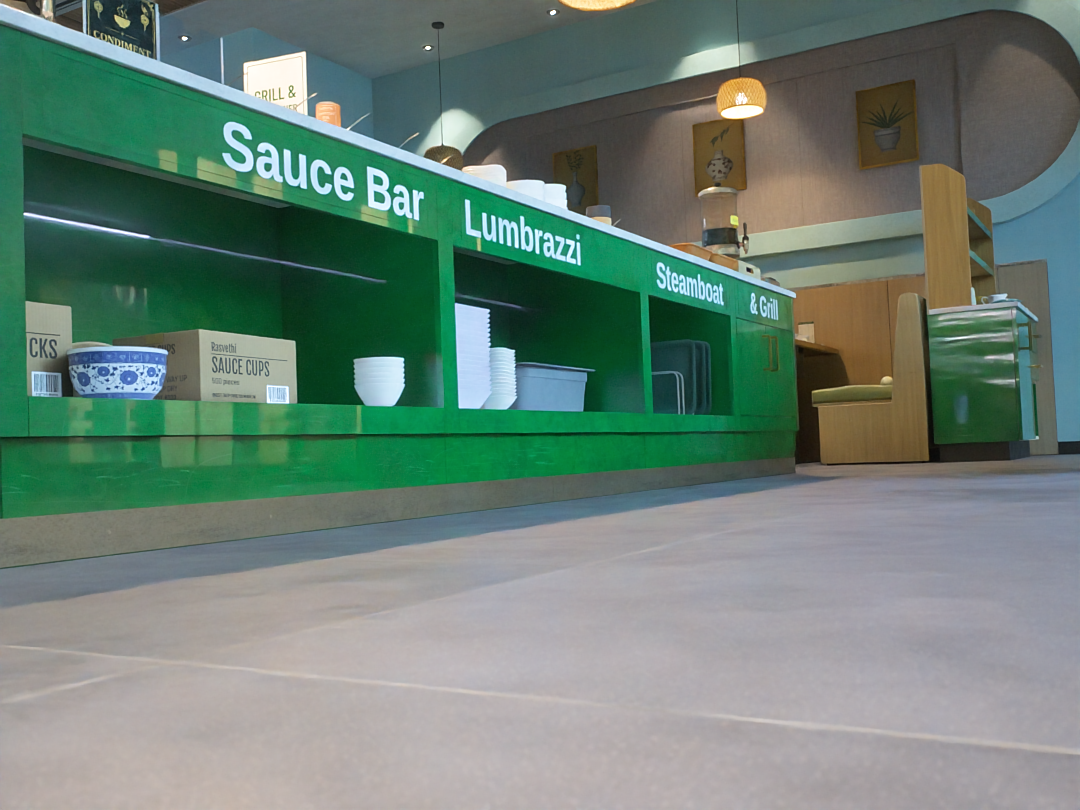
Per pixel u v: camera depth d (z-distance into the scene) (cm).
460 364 257.1
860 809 39.3
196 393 210.4
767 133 738.5
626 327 343.9
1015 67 656.1
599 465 314.4
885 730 49.8
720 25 757.8
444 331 246.3
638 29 791.0
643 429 337.1
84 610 103.7
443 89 882.3
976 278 647.3
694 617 84.9
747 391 423.2
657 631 79.1
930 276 567.2
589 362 350.6
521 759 47.4
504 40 847.8
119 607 105.0
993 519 171.3
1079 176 638.7
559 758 47.4
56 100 161.8
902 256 690.9
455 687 62.7
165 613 99.4
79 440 164.5
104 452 168.3
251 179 196.0
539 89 834.5
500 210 270.3
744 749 47.6
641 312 340.6
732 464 409.9
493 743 50.2
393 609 96.1
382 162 229.6
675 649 71.8
